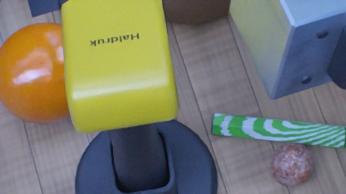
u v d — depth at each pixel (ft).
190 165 2.538
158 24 2.101
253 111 2.645
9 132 2.660
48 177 2.612
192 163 2.541
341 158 2.589
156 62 2.016
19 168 2.624
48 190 2.600
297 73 1.788
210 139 2.625
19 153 2.638
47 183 2.606
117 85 2.000
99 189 2.528
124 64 2.021
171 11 2.658
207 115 2.648
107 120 2.031
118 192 2.377
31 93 2.466
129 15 2.127
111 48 2.060
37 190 2.601
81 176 2.551
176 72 2.694
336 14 1.639
